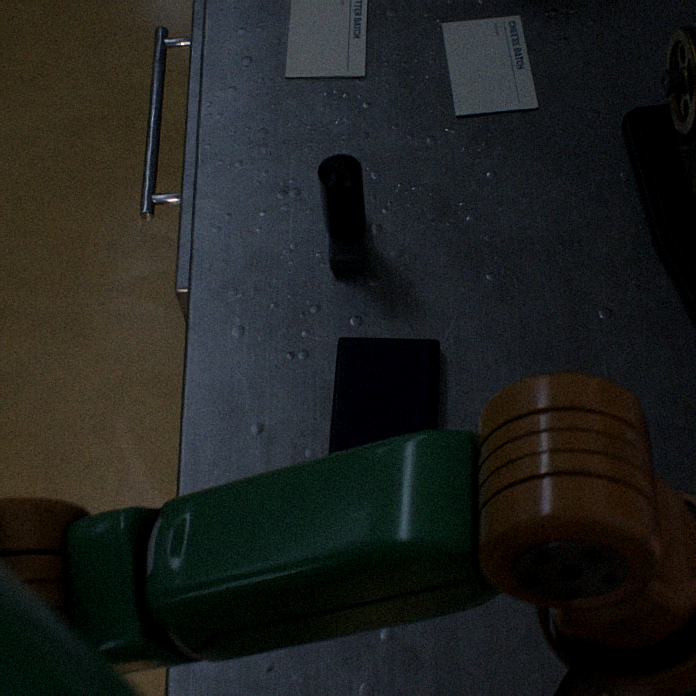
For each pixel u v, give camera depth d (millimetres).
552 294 729
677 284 719
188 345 727
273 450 687
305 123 810
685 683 368
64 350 1750
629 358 703
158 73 971
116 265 1821
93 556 396
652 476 344
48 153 1942
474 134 796
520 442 339
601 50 826
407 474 359
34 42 2071
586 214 757
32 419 1695
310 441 689
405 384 686
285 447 688
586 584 340
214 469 683
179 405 1691
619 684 372
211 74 838
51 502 409
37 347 1755
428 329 722
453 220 761
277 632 385
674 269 721
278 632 385
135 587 389
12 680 148
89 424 1685
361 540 352
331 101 818
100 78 2018
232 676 623
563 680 373
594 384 347
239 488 391
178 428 1673
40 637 162
